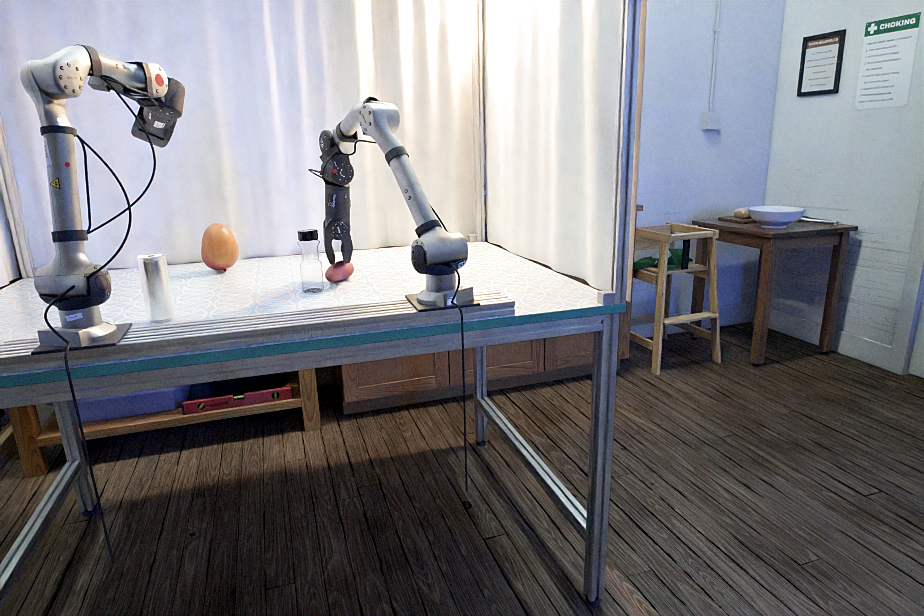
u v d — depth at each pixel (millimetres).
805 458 2226
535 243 1800
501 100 1921
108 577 1695
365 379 2622
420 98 2032
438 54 2014
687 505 1965
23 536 1541
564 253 1609
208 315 1305
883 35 2863
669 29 3183
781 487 2047
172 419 2358
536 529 1867
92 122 1760
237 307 1365
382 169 2066
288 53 1870
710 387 2895
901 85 2811
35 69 943
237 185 1926
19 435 2187
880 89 2911
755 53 3398
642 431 2477
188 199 1899
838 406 2646
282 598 1604
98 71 1034
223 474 2233
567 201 1566
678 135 3371
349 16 1891
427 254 1167
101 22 1692
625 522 1887
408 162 1258
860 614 1484
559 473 2181
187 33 1773
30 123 1700
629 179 1236
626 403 2747
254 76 1853
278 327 1105
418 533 1864
